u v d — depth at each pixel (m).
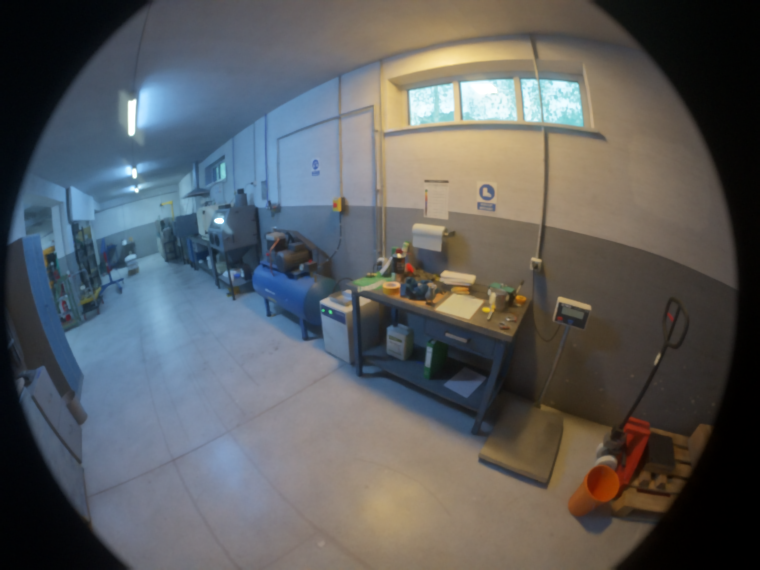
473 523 0.957
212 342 2.684
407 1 0.821
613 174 0.977
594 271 1.254
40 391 0.598
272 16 0.868
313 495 1.185
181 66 1.092
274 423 1.701
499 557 0.714
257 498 1.111
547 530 0.769
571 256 1.343
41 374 0.689
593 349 1.354
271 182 3.316
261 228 3.853
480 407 1.477
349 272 2.776
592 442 1.231
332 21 1.046
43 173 1.082
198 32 0.766
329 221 2.749
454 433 1.605
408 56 1.535
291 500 1.136
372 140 2.072
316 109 2.366
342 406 1.903
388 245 2.330
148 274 5.591
